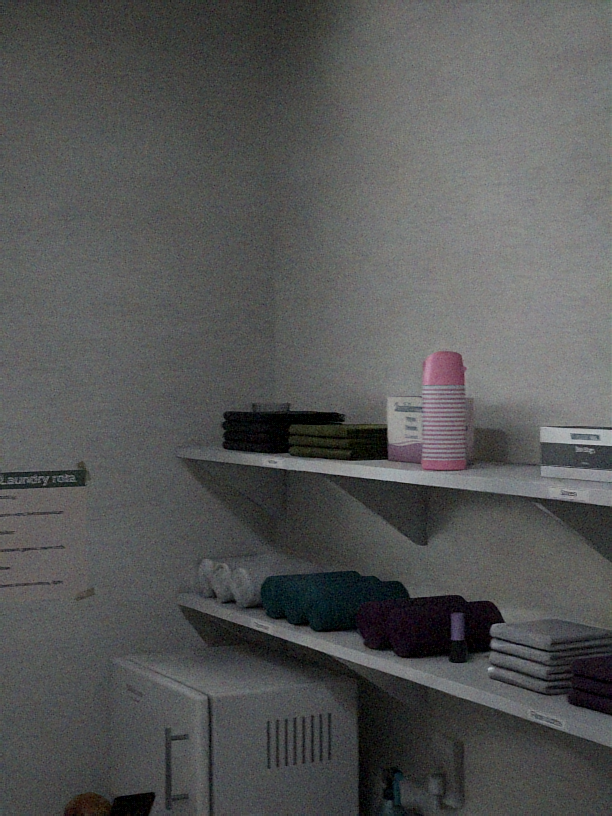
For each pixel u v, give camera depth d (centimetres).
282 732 283.0
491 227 267.1
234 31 336.3
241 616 299.9
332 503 319.9
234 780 278.5
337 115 315.6
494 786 268.8
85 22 320.0
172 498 331.3
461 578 277.1
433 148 283.3
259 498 334.8
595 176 241.6
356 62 308.3
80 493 321.1
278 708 282.5
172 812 285.6
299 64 330.2
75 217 319.8
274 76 340.9
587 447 216.4
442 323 281.5
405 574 294.3
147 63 326.8
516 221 260.5
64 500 319.5
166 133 329.1
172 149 329.8
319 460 272.3
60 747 320.3
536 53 254.8
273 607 293.6
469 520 274.5
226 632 338.0
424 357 287.1
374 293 303.2
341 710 288.9
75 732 321.8
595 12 241.0
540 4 253.7
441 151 280.9
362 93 306.3
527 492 215.5
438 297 282.5
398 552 296.5
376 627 259.2
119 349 324.9
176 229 330.6
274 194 341.7
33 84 315.0
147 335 327.9
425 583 288.0
